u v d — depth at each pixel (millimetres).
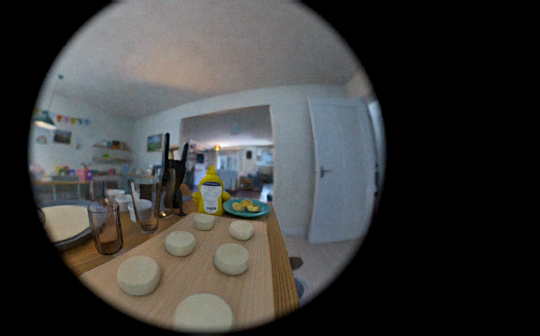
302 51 809
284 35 700
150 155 2690
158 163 2529
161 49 986
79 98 1520
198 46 988
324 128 1058
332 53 656
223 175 4065
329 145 1019
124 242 187
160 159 2510
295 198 1323
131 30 668
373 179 682
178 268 132
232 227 235
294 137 1411
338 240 779
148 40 835
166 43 914
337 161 957
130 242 193
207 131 4460
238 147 7588
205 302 66
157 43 896
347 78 863
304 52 811
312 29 521
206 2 506
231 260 131
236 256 139
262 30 713
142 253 151
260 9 511
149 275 93
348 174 862
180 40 896
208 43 948
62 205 230
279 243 200
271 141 5496
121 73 1242
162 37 830
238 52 1043
